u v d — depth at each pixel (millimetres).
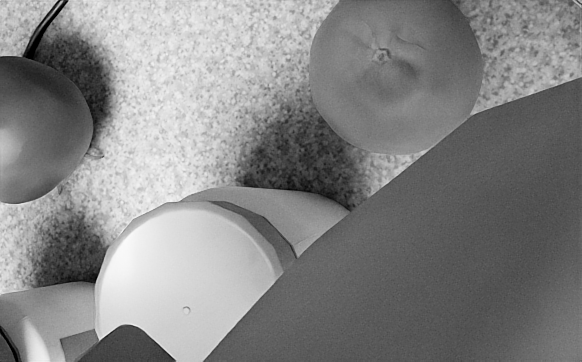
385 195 58
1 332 251
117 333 109
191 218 195
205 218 194
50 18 334
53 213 334
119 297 202
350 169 289
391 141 244
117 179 324
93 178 328
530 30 268
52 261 334
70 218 331
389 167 284
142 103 321
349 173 289
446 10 238
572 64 263
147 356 111
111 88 326
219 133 308
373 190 286
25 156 273
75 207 331
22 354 253
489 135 56
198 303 194
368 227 51
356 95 237
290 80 298
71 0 335
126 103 323
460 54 236
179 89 315
